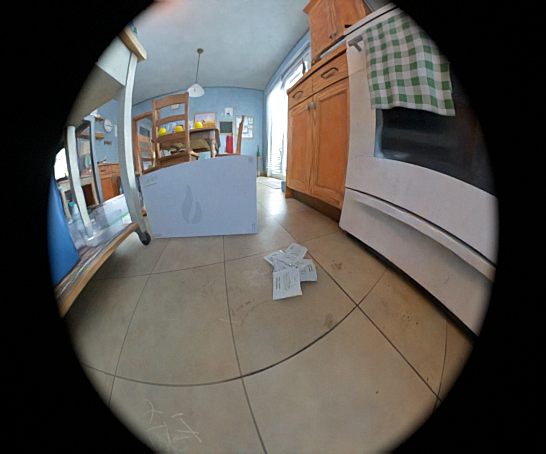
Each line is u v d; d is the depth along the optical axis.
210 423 0.051
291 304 0.260
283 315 0.236
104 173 0.715
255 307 0.251
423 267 0.171
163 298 0.220
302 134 0.739
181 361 0.120
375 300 0.232
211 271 0.336
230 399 0.091
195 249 0.422
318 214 0.786
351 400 0.074
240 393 0.102
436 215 0.130
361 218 0.393
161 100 0.488
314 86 0.494
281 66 1.489
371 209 0.346
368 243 0.372
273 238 0.516
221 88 2.071
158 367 0.090
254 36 0.794
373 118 0.245
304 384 0.116
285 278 0.298
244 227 0.528
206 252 0.413
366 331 0.173
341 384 0.103
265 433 0.052
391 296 0.226
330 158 0.567
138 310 0.161
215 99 2.151
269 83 2.103
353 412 0.057
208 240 0.484
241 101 2.435
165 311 0.193
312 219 0.707
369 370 0.105
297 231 0.574
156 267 0.304
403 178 0.212
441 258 0.117
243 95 2.377
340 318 0.215
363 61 0.169
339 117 0.438
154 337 0.132
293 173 0.944
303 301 0.265
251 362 0.150
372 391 0.072
